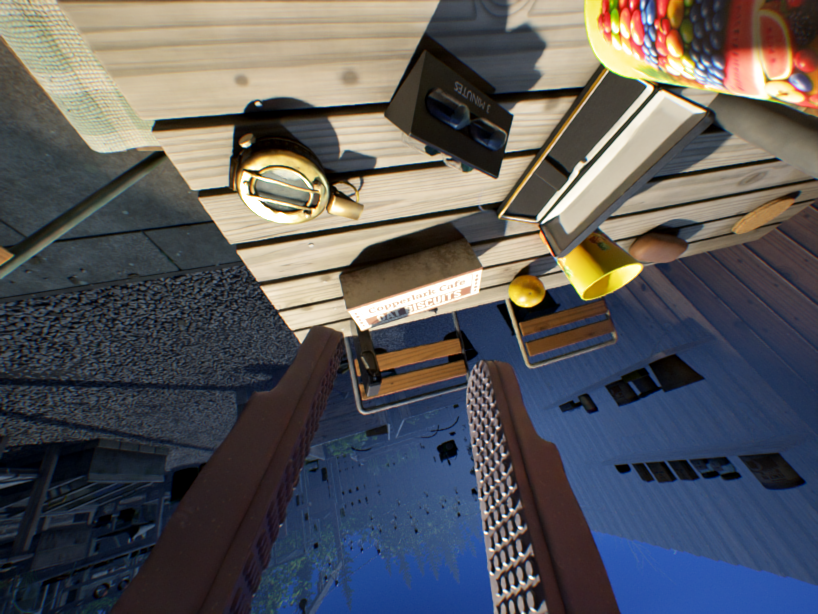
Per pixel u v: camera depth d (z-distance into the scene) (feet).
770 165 1.583
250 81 0.654
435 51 0.707
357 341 1.496
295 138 0.780
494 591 0.220
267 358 6.754
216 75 0.629
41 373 4.815
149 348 5.088
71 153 2.511
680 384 3.769
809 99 0.212
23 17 0.940
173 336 5.006
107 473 7.691
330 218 1.033
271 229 1.000
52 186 2.672
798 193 1.986
